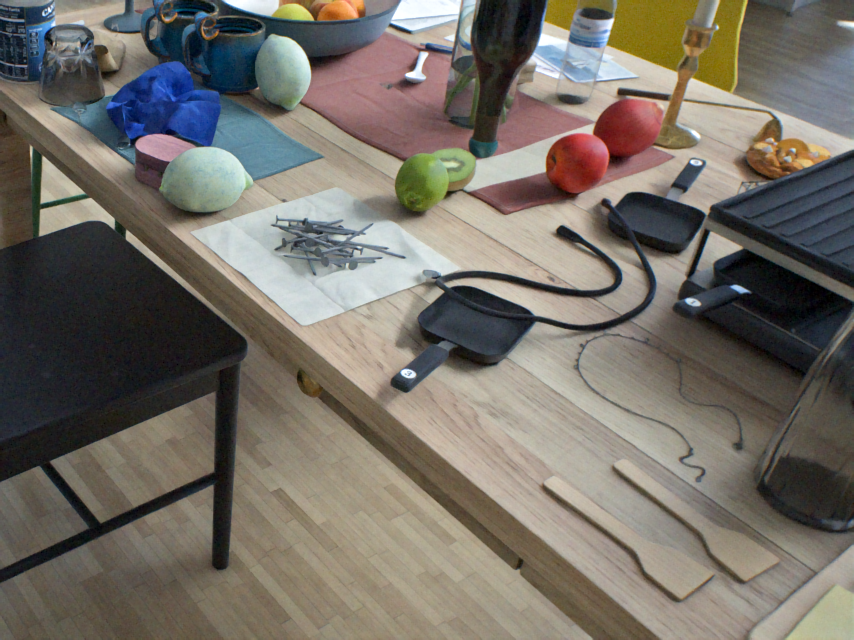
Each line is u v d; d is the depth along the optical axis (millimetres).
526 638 1591
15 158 1663
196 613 1620
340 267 1056
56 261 1609
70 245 1648
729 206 962
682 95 1313
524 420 881
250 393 2065
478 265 1084
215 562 1687
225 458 1546
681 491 814
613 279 1065
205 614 1619
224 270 1068
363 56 1562
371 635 1591
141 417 1407
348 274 1062
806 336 919
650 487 812
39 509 1797
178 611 1623
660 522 787
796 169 1230
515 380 926
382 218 1159
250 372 2120
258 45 1407
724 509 800
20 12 1399
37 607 1625
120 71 1502
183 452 1921
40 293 1535
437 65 1535
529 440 861
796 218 946
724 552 758
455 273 1058
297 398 2054
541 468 833
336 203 1186
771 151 1260
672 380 930
